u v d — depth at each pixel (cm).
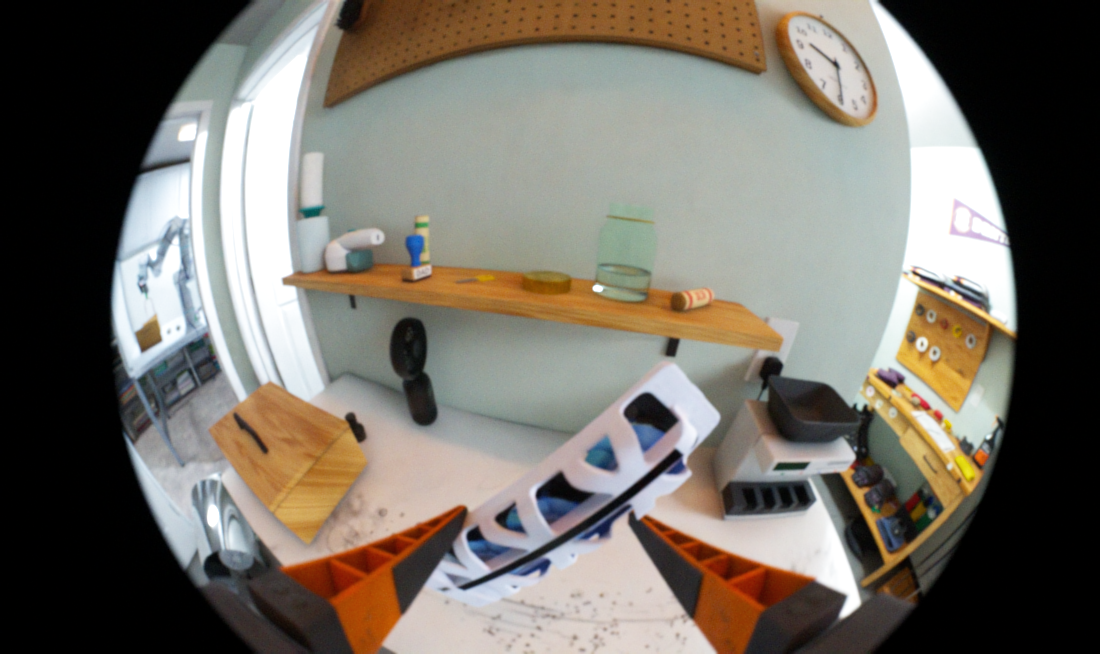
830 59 12.1
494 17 20.5
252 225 64.7
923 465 32.1
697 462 41.1
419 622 14.3
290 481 17.2
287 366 98.6
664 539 7.8
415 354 39.4
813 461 22.1
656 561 7.7
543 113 28.6
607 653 13.6
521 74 26.4
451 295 27.1
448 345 45.2
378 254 40.7
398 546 6.3
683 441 9.0
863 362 31.8
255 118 40.9
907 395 63.9
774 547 22.7
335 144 33.1
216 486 32.3
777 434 27.7
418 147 32.4
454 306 27.5
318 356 54.8
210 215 42.8
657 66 23.2
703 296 27.9
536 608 19.0
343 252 32.7
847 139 19.2
